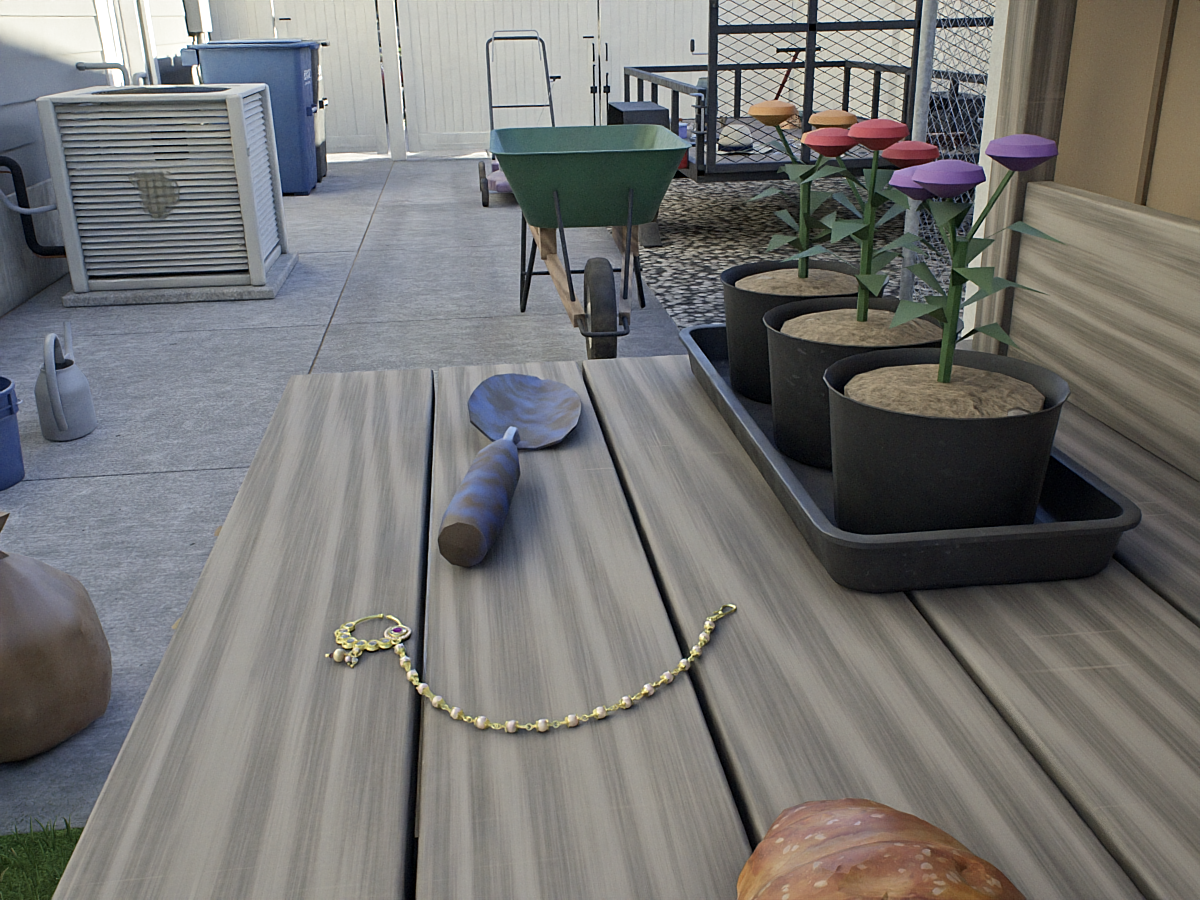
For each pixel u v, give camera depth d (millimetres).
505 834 395
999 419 528
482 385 793
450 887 372
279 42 7530
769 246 780
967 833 392
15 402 3009
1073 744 438
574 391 823
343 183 8486
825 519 549
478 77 9668
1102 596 546
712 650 506
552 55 9675
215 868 383
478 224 6726
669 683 481
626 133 4636
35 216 5228
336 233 6526
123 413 3592
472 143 9834
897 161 665
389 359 4104
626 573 577
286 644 518
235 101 4748
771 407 801
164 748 446
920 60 3802
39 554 2652
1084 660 493
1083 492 591
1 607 1847
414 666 500
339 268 5613
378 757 438
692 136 6450
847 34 8668
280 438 773
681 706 465
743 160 5497
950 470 542
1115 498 566
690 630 522
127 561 2607
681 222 6656
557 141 4615
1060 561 550
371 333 4447
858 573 542
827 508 637
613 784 419
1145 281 710
